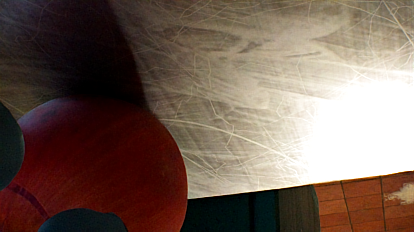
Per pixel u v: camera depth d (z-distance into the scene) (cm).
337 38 20.8
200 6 19.5
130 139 20.3
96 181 19.1
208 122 25.6
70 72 22.6
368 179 242.9
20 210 18.7
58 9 19.6
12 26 20.3
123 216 19.3
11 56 21.7
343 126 25.8
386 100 24.1
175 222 21.2
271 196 103.1
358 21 20.0
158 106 24.6
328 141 27.0
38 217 18.6
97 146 19.6
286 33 20.6
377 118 25.3
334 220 279.7
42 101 24.3
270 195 103.3
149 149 20.6
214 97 24.0
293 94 23.8
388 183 246.2
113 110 21.0
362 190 251.4
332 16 19.9
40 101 24.3
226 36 20.8
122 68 22.4
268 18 20.0
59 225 8.9
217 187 31.0
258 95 23.9
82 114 20.3
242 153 27.9
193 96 23.9
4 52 21.5
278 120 25.4
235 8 19.6
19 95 23.9
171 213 20.8
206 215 104.8
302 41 21.0
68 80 23.0
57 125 19.9
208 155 28.1
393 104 24.4
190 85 23.3
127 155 19.8
